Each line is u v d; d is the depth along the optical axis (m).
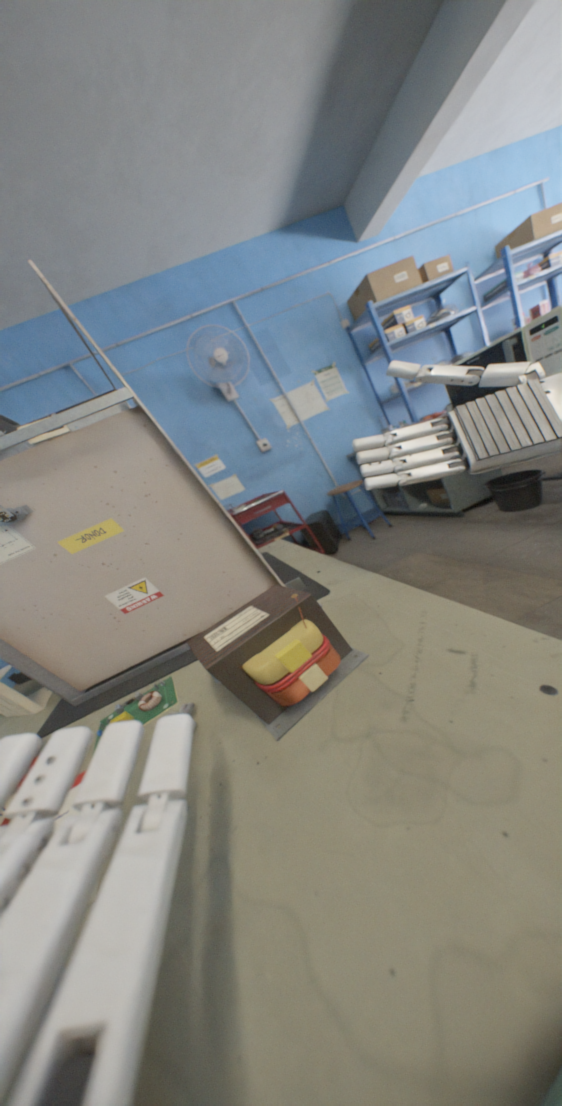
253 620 0.218
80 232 1.428
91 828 0.077
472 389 1.395
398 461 0.269
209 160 1.370
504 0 1.080
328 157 1.607
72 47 0.906
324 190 1.801
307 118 1.378
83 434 0.296
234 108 1.223
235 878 0.137
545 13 1.385
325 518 2.334
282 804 0.158
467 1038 0.081
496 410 0.232
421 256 2.190
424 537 1.931
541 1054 0.076
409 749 0.157
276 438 2.351
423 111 1.415
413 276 1.948
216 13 0.963
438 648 0.213
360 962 0.101
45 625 0.346
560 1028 0.078
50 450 0.293
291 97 1.272
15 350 1.807
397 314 2.024
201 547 0.362
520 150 2.128
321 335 2.194
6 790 0.092
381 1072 0.082
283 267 2.004
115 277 1.754
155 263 1.781
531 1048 0.077
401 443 0.270
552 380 0.219
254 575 0.392
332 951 0.105
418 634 0.234
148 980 0.052
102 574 0.343
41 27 0.850
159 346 1.976
